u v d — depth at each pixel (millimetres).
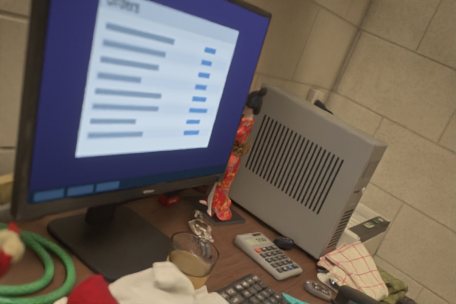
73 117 605
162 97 735
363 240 1433
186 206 1148
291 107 1118
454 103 1515
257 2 1152
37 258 757
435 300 1660
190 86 782
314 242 1145
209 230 1057
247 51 879
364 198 1746
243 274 972
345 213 1115
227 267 971
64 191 651
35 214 628
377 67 1636
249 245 1054
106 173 707
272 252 1068
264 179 1197
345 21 1549
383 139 1667
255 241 1082
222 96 878
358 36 1655
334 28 1517
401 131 1626
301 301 948
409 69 1576
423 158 1600
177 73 739
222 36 793
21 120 561
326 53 1564
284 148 1148
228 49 825
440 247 1619
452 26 1480
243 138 1075
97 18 567
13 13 721
